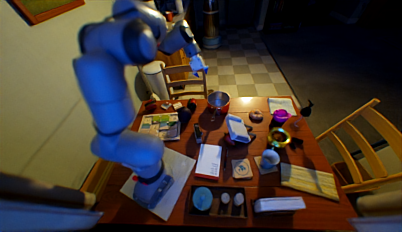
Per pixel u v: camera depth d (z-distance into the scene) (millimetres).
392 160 993
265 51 2976
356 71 2331
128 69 1675
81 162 1057
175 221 613
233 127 792
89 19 1158
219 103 1053
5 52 684
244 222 593
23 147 739
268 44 3168
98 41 341
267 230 1128
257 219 596
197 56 797
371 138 1563
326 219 580
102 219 637
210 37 2997
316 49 2877
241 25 4033
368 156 761
